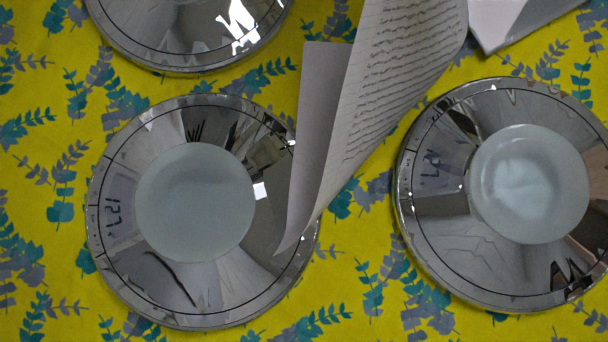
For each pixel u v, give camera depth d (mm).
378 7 332
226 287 456
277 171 473
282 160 476
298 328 475
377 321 475
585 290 462
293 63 517
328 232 489
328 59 516
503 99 484
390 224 490
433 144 478
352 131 387
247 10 500
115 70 517
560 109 483
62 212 494
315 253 486
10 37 523
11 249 488
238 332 474
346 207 493
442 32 444
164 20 495
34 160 502
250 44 501
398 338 472
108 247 466
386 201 493
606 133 483
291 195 469
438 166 472
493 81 492
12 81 515
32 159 502
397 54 384
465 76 513
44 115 509
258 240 459
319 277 482
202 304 456
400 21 364
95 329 476
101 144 504
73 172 500
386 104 409
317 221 474
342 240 487
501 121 475
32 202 495
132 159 476
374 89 382
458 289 461
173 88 513
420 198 471
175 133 478
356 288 480
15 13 527
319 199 398
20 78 516
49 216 493
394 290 480
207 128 478
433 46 433
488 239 456
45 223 492
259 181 467
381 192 495
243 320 460
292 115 508
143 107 510
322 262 484
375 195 494
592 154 474
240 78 514
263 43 506
